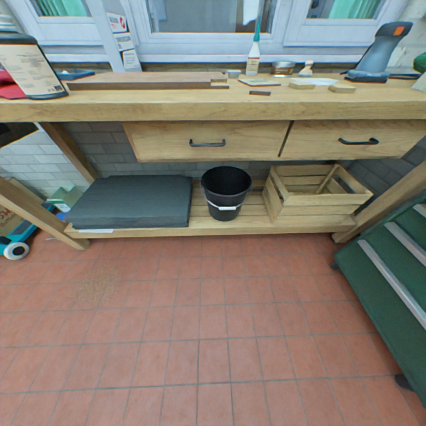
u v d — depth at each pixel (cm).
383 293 64.8
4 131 47.9
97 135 96.0
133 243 107.5
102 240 109.1
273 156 51.3
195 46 71.2
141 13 63.4
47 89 34.2
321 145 48.7
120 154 106.6
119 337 72.5
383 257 64.5
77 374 64.3
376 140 45.7
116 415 57.1
